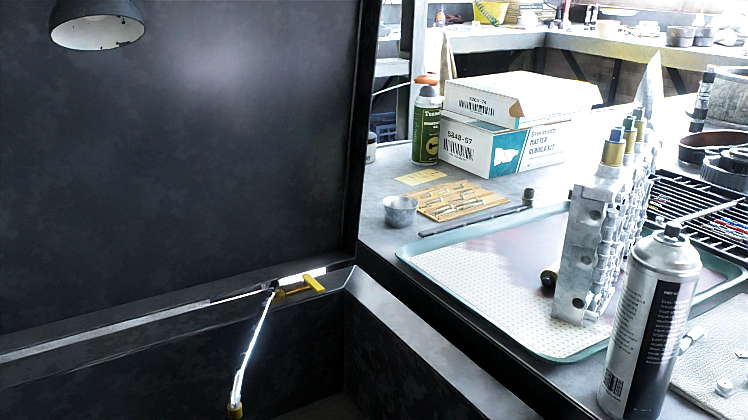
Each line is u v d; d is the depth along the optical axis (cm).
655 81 168.0
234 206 84.1
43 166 67.5
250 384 87.7
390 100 496.8
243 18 71.6
